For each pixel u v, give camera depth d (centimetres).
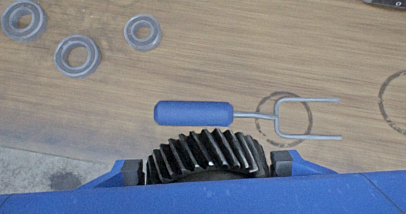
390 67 48.8
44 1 52.3
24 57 50.5
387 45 49.5
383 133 46.8
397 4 46.4
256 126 47.4
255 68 49.2
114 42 50.6
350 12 50.7
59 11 51.9
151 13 51.5
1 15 52.0
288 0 51.4
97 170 136.0
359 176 14.6
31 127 48.2
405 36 49.7
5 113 48.7
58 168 136.6
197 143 17.9
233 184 14.4
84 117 48.3
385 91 48.0
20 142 47.8
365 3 51.0
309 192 13.6
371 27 50.1
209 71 49.3
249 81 48.8
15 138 47.9
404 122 47.0
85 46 49.1
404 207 12.4
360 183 14.1
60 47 49.2
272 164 19.5
